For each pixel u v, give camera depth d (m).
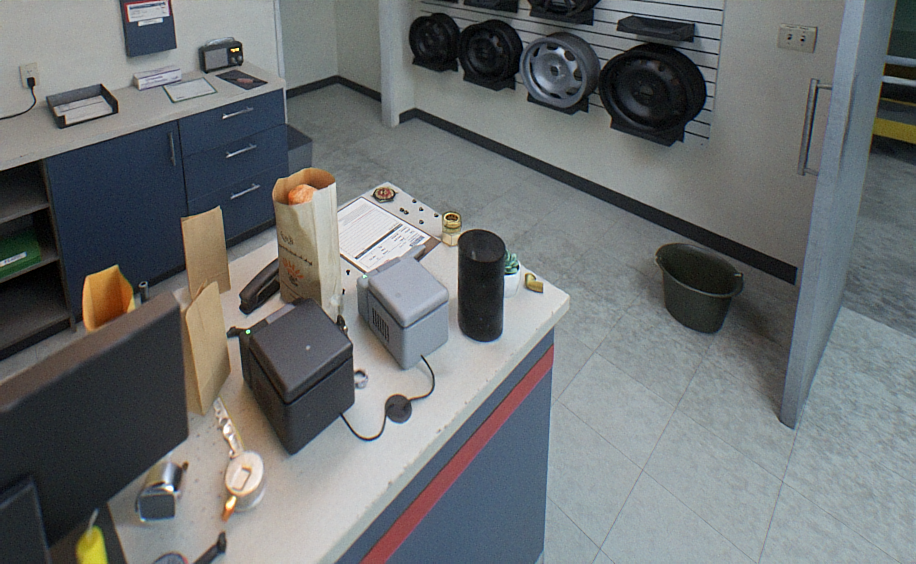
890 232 2.637
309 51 4.913
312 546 0.693
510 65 3.250
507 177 3.294
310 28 4.885
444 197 3.092
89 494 0.637
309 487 0.764
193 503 0.749
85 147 2.093
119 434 0.646
